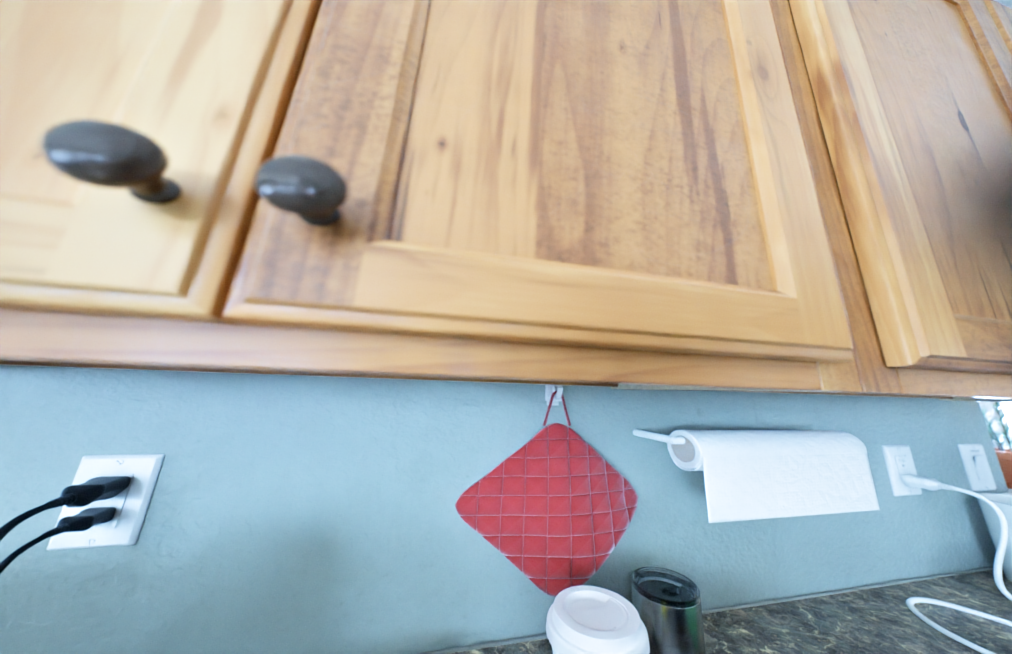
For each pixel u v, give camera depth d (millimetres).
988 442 701
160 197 132
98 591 324
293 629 352
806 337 203
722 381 204
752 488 403
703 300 190
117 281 123
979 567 605
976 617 467
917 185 296
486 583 406
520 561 403
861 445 464
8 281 116
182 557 345
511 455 435
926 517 605
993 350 247
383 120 169
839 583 526
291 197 120
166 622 330
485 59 208
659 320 179
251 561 358
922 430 661
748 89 261
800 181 243
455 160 182
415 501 411
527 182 191
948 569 587
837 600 497
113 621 321
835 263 260
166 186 132
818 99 310
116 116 142
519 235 180
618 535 430
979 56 414
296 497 382
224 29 161
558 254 183
